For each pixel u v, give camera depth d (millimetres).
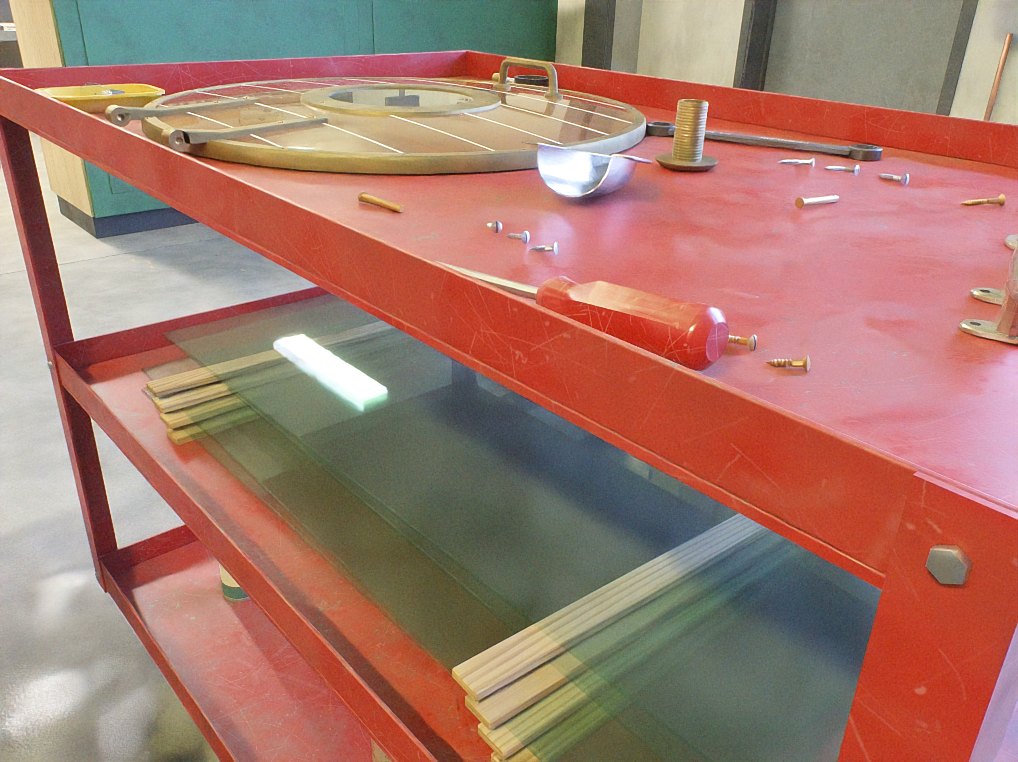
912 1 3497
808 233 611
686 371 304
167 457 957
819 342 431
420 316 426
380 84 1062
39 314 1093
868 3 3627
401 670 679
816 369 401
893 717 272
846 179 774
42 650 1338
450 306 403
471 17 3964
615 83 1180
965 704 252
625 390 329
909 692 265
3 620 1395
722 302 479
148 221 3350
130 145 679
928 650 256
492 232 592
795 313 466
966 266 550
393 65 1315
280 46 3414
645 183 740
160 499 1711
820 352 419
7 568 1511
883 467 255
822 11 3782
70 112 774
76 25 2933
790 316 462
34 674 1294
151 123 834
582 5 4592
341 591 762
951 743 259
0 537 1590
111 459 1841
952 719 257
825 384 387
